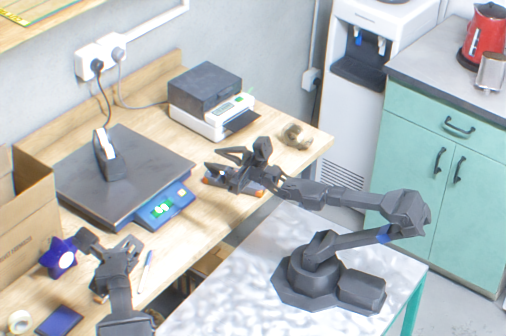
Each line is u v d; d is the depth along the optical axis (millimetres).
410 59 2871
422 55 2909
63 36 2056
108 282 1471
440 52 2953
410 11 2977
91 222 1988
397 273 2194
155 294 1891
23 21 1687
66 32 2060
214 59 2794
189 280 2634
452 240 3168
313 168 2511
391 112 2960
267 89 3239
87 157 2084
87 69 2146
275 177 1888
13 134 2038
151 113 2369
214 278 2036
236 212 2135
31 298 1767
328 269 2036
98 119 2296
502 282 3256
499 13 2800
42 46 1998
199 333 1897
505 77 2916
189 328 1901
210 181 2176
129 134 2192
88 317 1770
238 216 2125
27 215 1741
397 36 2948
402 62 2844
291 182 1906
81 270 1866
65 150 2165
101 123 2285
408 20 2949
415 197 1872
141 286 1865
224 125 2301
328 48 3117
